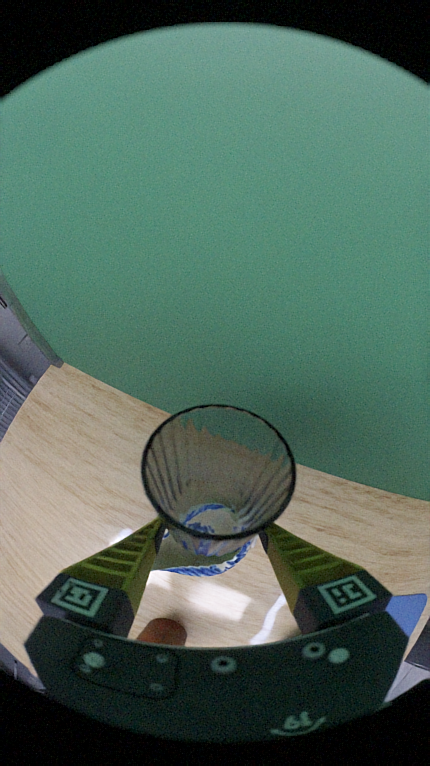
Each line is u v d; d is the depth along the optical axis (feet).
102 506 0.954
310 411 0.676
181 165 0.245
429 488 0.779
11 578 0.568
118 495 0.994
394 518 0.905
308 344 0.471
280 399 0.690
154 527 0.407
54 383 1.328
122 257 0.458
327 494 1.018
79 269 0.541
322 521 0.944
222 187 0.266
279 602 0.720
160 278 0.478
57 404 1.245
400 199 0.170
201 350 0.648
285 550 0.336
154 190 0.296
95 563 0.246
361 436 0.669
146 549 0.310
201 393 0.874
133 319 0.652
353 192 0.199
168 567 0.663
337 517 0.949
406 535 0.835
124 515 0.942
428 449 0.556
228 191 0.270
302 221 0.271
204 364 0.701
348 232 0.253
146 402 1.265
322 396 0.593
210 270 0.416
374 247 0.250
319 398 0.606
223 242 0.354
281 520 0.957
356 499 0.991
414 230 0.193
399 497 0.968
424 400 0.423
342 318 0.381
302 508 0.986
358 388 0.507
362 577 0.193
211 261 0.397
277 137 0.171
